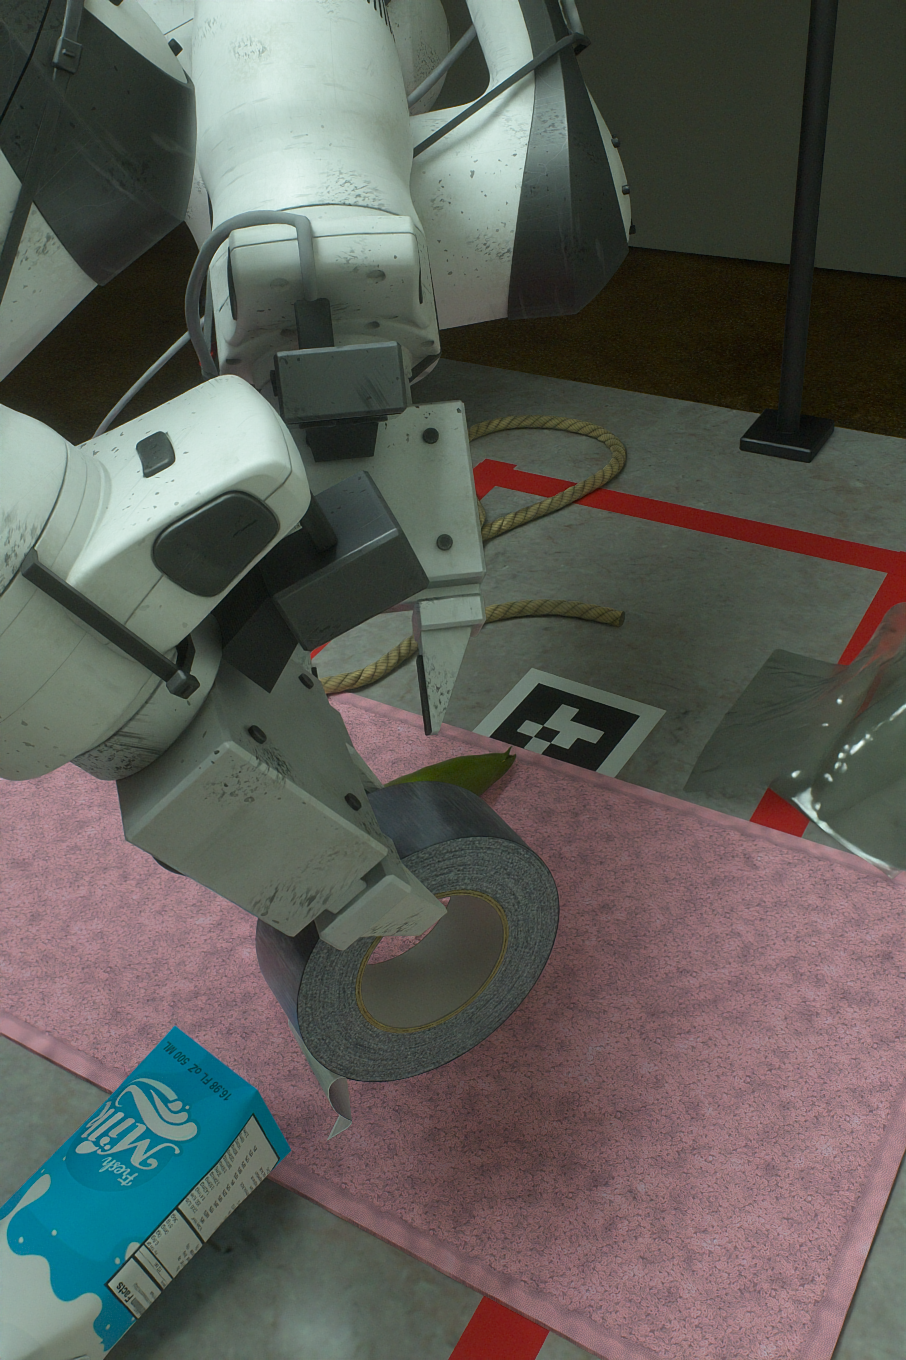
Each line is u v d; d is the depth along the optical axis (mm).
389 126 510
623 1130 578
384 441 497
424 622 493
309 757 401
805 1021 617
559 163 559
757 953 651
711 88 3202
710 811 734
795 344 1019
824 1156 561
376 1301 529
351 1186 566
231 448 342
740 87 3167
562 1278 527
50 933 698
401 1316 523
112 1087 617
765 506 999
